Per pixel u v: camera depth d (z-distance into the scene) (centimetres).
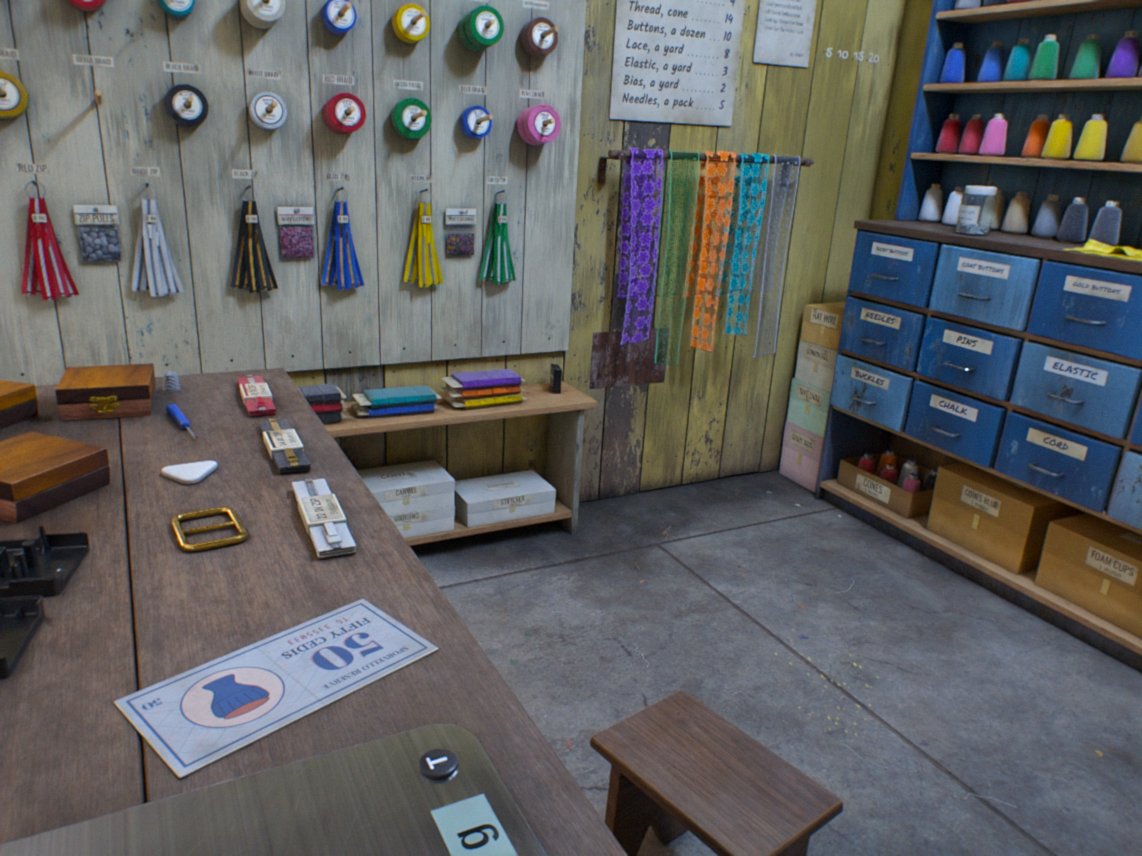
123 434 81.3
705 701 182.2
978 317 224.5
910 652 204.0
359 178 210.0
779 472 309.6
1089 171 226.2
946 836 150.1
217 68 188.9
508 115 222.1
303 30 194.2
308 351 217.8
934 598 229.0
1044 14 229.2
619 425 272.9
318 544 60.8
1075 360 202.9
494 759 42.1
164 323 200.3
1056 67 222.4
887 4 268.6
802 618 216.0
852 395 263.9
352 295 218.4
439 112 213.8
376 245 217.1
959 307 229.2
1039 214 230.1
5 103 170.4
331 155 205.4
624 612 214.4
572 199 237.9
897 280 246.1
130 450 77.6
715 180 260.3
